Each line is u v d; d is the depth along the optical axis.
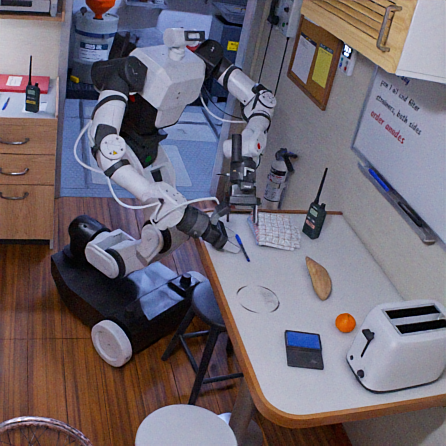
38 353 2.266
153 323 2.311
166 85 1.836
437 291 1.641
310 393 1.387
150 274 2.589
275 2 2.623
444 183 1.599
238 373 2.174
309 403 1.358
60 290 2.517
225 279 1.726
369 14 1.288
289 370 1.445
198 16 5.061
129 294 2.444
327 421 1.336
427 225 1.669
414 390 1.452
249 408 1.961
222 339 2.557
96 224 2.518
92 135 1.684
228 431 1.588
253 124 1.978
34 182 2.615
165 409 1.615
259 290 1.710
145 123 1.967
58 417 2.018
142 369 2.312
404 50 1.191
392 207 1.881
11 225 2.714
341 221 2.163
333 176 2.283
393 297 1.801
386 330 1.354
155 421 1.572
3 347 2.250
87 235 2.477
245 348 1.487
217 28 4.896
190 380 2.311
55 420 1.893
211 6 5.033
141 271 2.595
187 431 1.565
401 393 1.435
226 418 2.161
